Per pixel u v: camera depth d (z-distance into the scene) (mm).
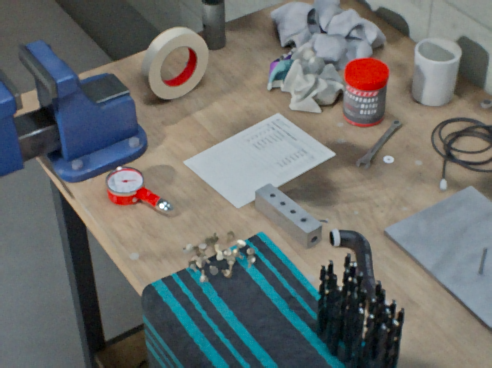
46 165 1638
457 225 1480
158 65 1677
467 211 1504
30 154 1558
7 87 1455
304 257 1447
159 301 1378
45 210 2827
